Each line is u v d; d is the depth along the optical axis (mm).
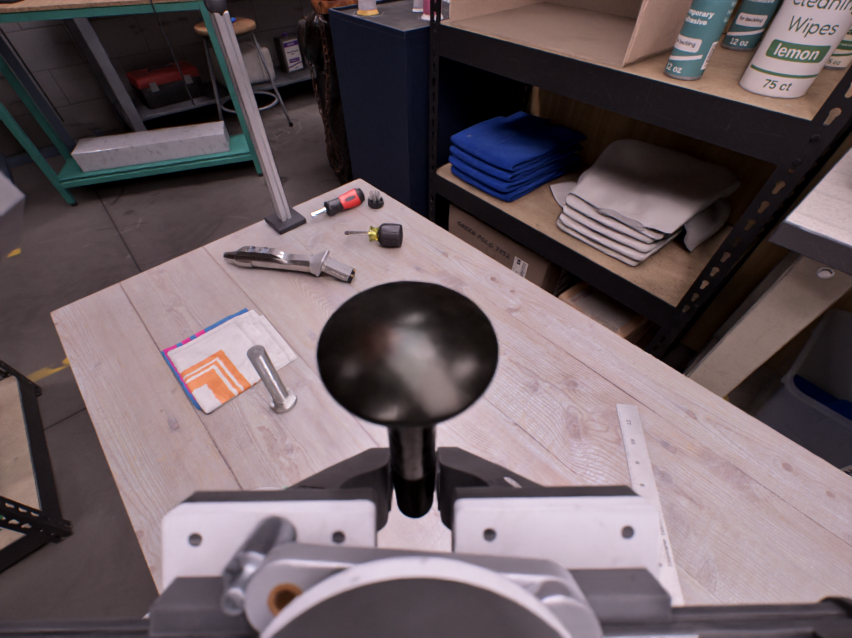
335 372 73
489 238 1347
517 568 63
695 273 979
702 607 76
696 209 906
